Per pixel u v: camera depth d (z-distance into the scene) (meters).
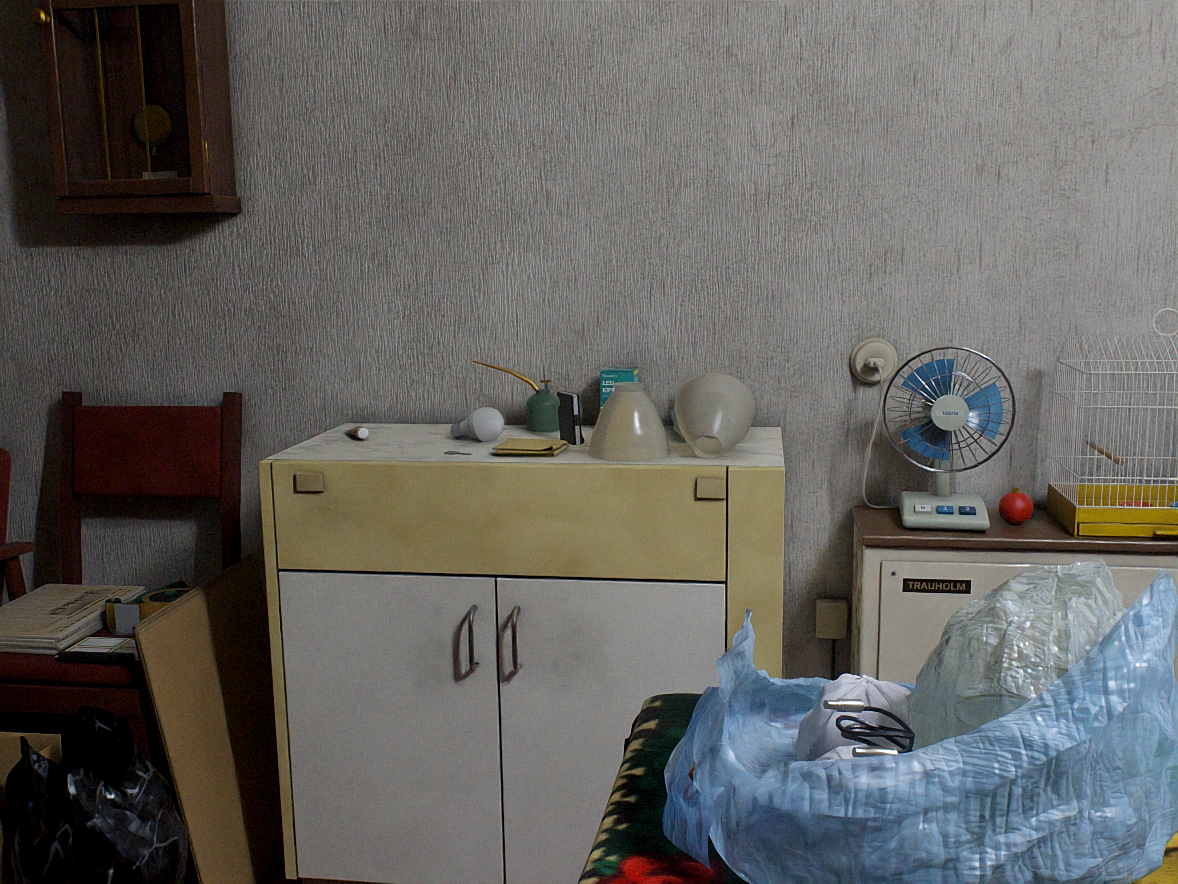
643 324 2.154
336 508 1.855
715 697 0.761
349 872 1.968
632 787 0.824
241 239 2.236
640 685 1.834
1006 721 0.656
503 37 2.099
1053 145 1.997
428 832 1.933
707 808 0.720
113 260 2.282
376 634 1.884
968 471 2.115
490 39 2.103
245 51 2.171
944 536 1.904
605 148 2.107
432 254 2.188
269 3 2.149
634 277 2.141
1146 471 2.070
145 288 2.282
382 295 2.216
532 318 2.182
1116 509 1.866
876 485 2.144
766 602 1.781
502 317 2.190
